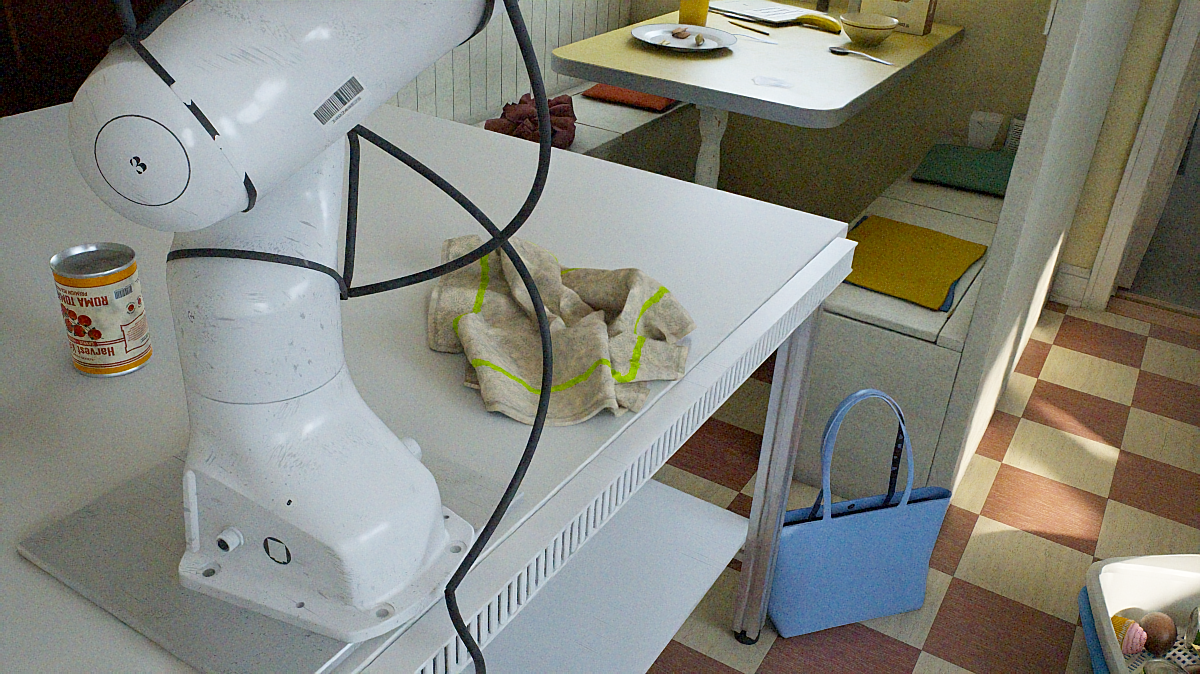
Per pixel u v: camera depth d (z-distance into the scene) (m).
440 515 0.741
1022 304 2.240
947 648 1.793
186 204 0.523
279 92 0.531
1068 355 2.787
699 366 1.046
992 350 1.926
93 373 0.952
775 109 2.103
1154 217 3.059
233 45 0.519
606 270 1.168
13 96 2.667
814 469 2.168
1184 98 2.895
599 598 1.523
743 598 1.729
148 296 1.103
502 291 1.146
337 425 0.702
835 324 2.001
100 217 1.281
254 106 0.523
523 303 1.092
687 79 2.219
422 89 2.627
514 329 1.072
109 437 0.873
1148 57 2.724
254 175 0.537
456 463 0.853
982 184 2.583
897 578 1.821
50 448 0.855
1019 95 2.931
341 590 0.683
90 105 0.503
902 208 2.474
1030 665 1.769
